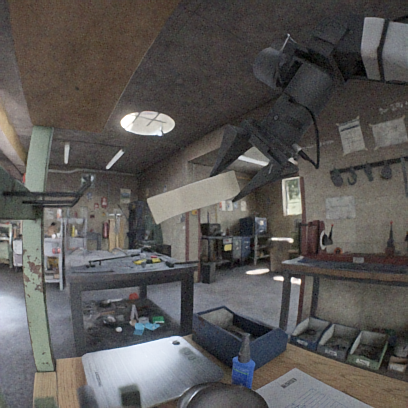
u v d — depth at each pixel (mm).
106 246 5665
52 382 242
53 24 127
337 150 1591
